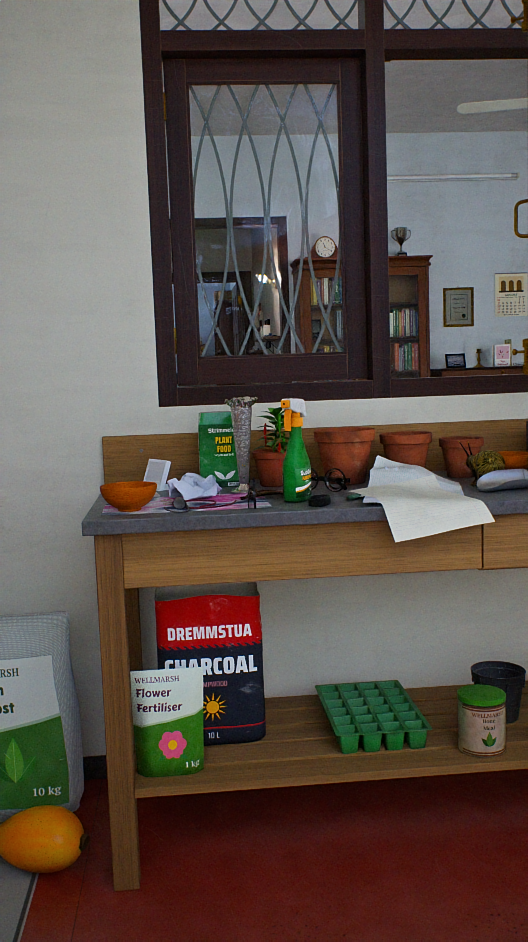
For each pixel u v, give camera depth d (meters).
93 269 2.301
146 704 1.926
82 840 1.970
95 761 2.430
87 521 1.788
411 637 2.477
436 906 1.811
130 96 2.265
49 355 2.314
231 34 2.286
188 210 2.372
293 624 2.444
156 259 2.327
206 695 2.073
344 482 2.051
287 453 1.937
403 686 2.490
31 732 2.186
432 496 1.927
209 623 2.056
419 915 1.783
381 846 2.043
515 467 2.226
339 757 2.006
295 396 2.396
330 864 1.977
